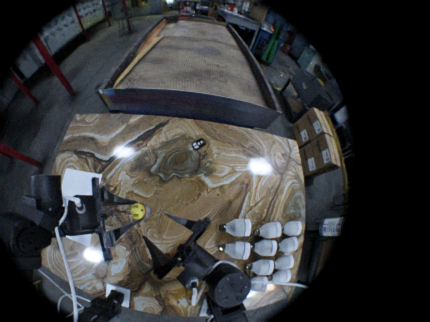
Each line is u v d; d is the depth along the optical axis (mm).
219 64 620
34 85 2175
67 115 1565
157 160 493
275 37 1285
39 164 1232
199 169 477
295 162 473
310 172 1037
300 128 1226
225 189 449
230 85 551
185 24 947
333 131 1346
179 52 670
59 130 1480
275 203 420
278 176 455
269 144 506
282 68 2018
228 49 709
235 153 495
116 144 522
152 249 235
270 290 288
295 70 2099
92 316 145
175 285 340
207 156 494
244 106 477
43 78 2214
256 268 309
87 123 569
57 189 165
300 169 460
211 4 2571
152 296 324
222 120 637
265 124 542
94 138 537
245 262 354
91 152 514
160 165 486
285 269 295
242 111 508
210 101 498
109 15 5098
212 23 1003
